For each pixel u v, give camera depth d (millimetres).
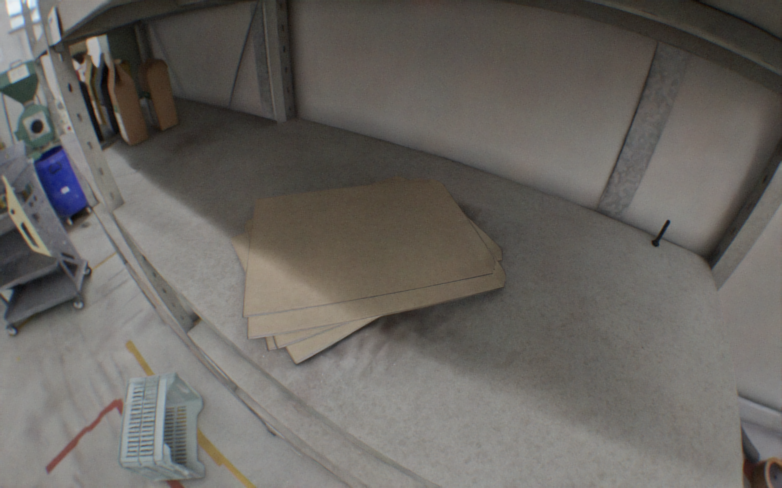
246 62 770
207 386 1320
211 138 715
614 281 384
